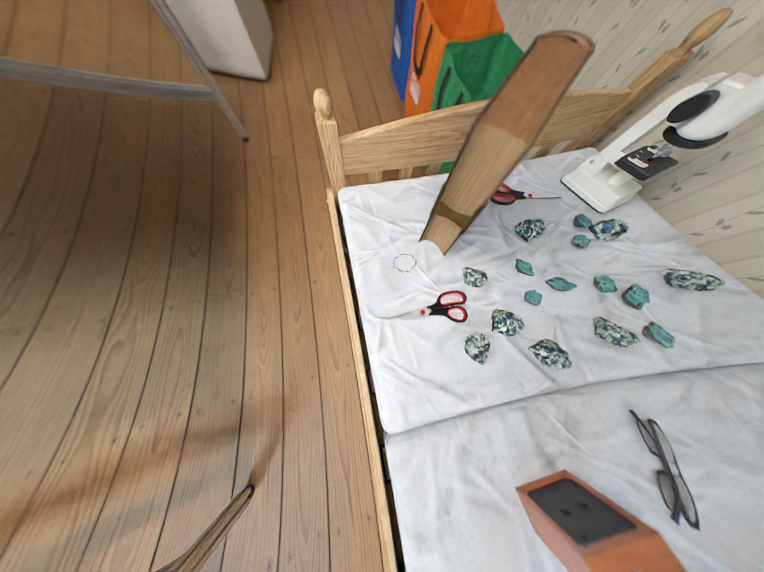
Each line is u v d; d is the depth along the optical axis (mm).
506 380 430
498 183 313
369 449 426
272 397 771
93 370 790
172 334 835
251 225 1038
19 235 951
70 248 943
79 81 997
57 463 709
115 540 658
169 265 937
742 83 447
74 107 1212
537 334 469
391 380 415
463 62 975
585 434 407
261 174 1163
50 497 687
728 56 576
